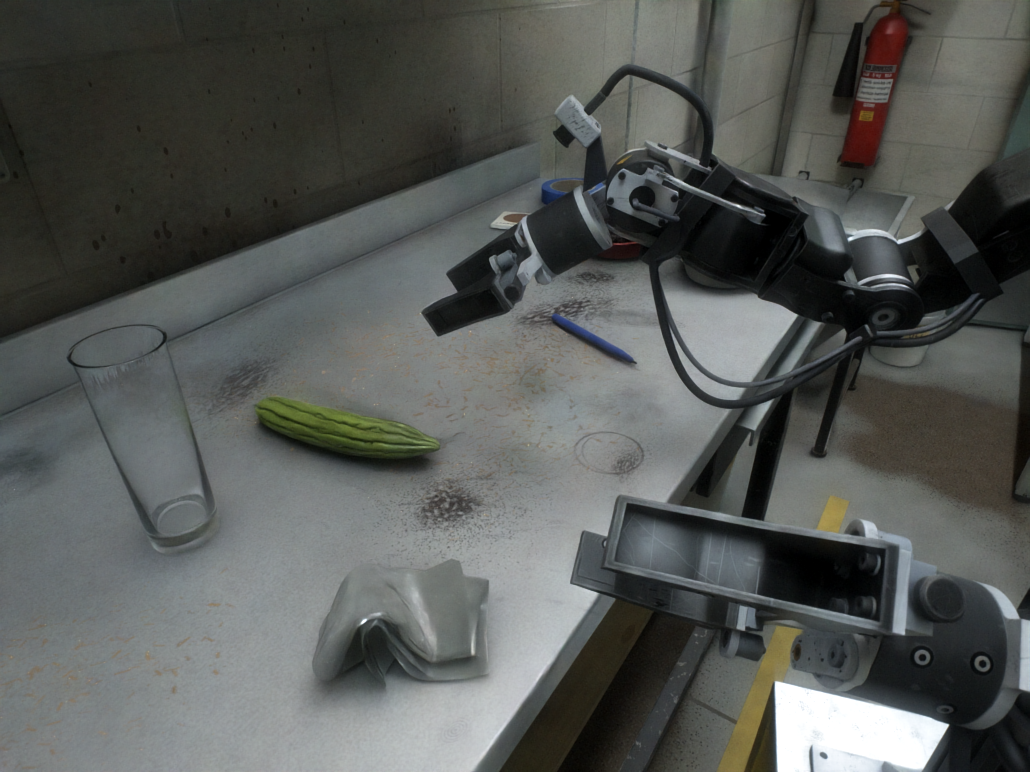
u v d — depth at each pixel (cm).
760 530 21.6
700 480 83.6
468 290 53.0
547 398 67.1
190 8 72.3
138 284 76.4
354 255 99.5
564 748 105.9
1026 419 215.4
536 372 71.4
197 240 80.9
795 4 256.2
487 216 115.6
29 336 66.1
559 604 45.6
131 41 68.4
